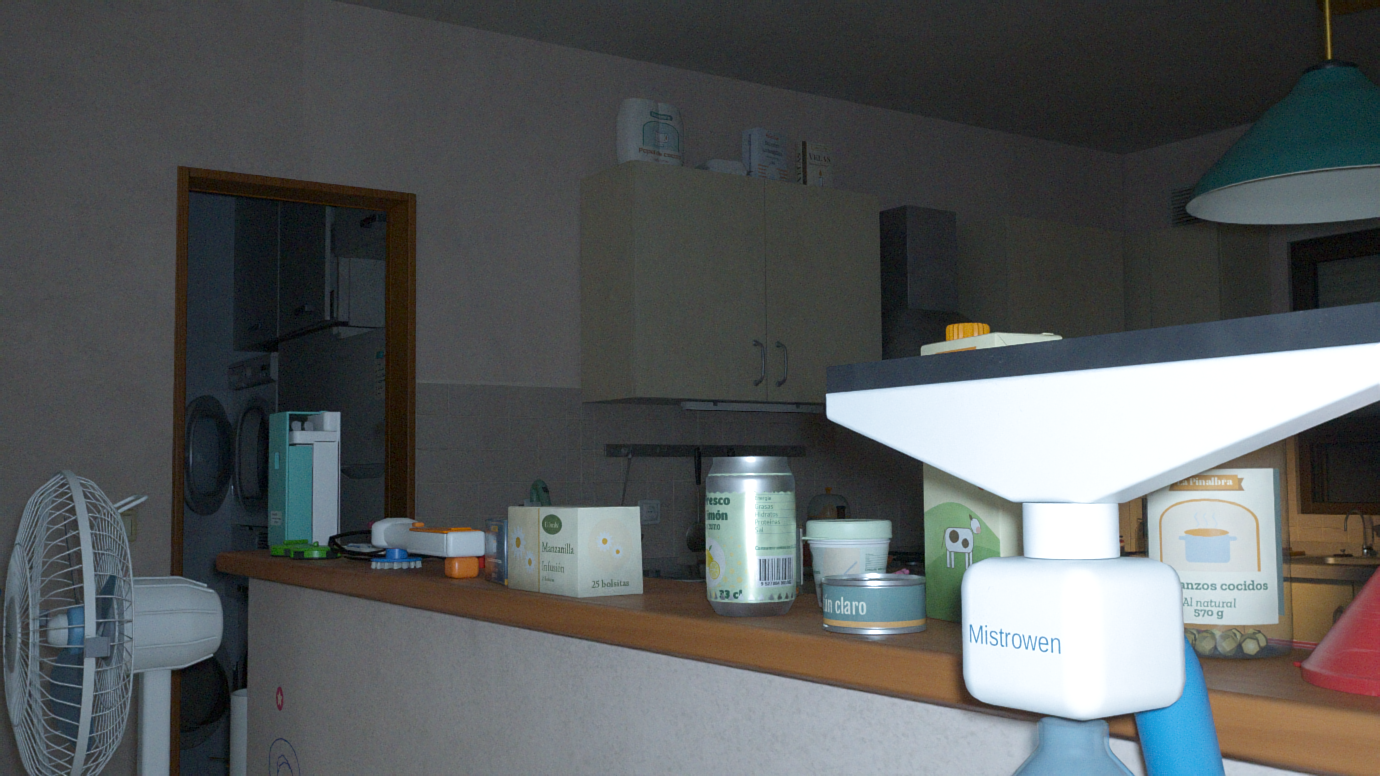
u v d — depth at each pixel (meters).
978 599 0.546
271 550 1.851
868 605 0.853
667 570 4.414
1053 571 0.520
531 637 1.255
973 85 4.828
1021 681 0.526
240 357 5.716
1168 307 5.278
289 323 5.044
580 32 4.219
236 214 5.712
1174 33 4.283
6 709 3.331
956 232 5.194
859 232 4.561
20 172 3.423
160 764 1.712
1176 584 0.535
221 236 5.702
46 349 3.431
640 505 4.385
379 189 3.943
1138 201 5.817
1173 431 0.497
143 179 3.589
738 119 4.725
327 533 1.970
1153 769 0.579
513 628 1.286
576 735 1.179
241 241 5.637
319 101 3.879
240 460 5.564
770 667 0.890
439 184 4.073
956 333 0.934
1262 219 1.807
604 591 1.159
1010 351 0.567
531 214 4.243
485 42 4.189
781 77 4.710
